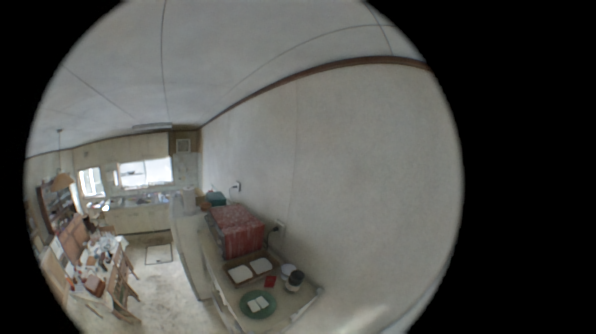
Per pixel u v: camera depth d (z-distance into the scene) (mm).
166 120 1675
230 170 1424
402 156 214
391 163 256
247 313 422
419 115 109
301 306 439
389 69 136
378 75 193
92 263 784
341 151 430
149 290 1344
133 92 563
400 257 194
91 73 160
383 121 251
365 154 343
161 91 685
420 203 155
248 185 1116
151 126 1736
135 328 607
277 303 477
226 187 1585
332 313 401
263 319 396
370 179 336
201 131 2661
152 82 524
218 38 281
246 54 395
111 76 285
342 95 362
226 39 291
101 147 1841
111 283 665
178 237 1078
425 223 124
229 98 1000
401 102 159
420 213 151
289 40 270
